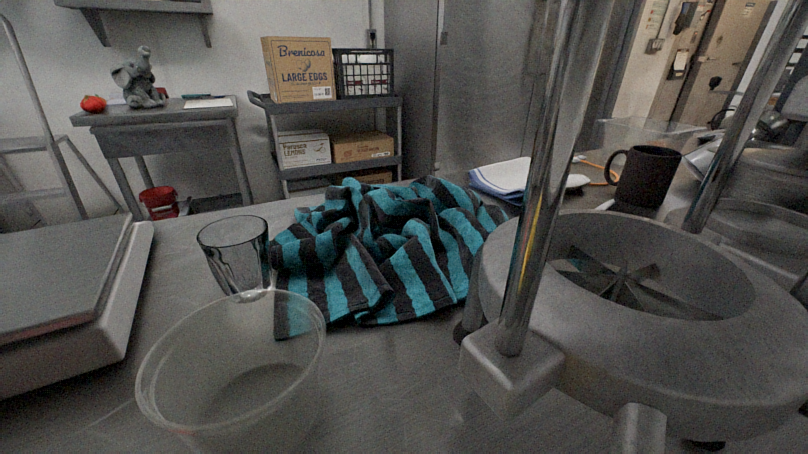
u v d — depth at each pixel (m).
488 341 0.141
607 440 0.243
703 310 0.173
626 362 0.126
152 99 1.588
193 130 1.597
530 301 0.119
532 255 0.109
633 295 0.175
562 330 0.140
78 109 1.785
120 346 0.288
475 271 0.279
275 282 0.402
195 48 1.883
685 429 0.125
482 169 0.695
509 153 2.202
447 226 0.454
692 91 3.974
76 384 0.279
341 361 0.302
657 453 0.120
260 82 2.093
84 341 0.267
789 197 0.510
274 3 1.947
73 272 0.303
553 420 0.256
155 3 1.578
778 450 0.238
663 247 0.207
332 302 0.361
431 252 0.379
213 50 1.921
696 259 0.191
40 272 0.302
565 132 0.089
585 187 0.686
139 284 0.373
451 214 0.440
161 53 1.828
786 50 0.171
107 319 0.279
